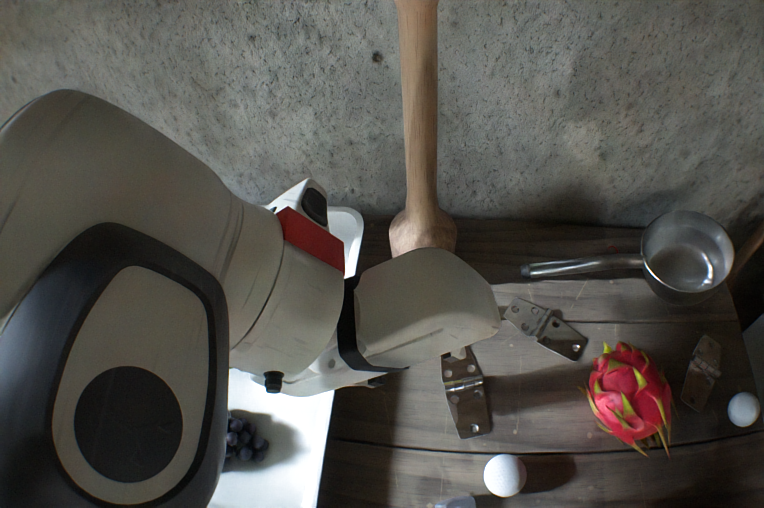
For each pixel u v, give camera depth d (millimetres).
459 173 488
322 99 415
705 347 382
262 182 543
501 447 349
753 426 309
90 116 105
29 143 84
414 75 262
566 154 437
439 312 195
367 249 516
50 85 399
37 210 85
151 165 122
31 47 341
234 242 151
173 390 92
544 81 362
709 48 285
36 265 81
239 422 344
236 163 515
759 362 412
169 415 89
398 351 241
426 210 382
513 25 319
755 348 427
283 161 504
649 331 409
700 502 275
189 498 85
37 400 59
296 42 357
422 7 218
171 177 128
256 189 558
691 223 423
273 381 177
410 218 397
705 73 308
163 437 85
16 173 81
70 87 404
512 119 408
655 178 441
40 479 53
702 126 361
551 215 531
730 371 358
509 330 430
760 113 322
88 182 100
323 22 337
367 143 464
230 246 149
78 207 96
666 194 460
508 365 403
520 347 415
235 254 150
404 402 386
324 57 370
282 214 184
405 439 362
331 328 188
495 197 516
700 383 356
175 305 104
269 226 172
